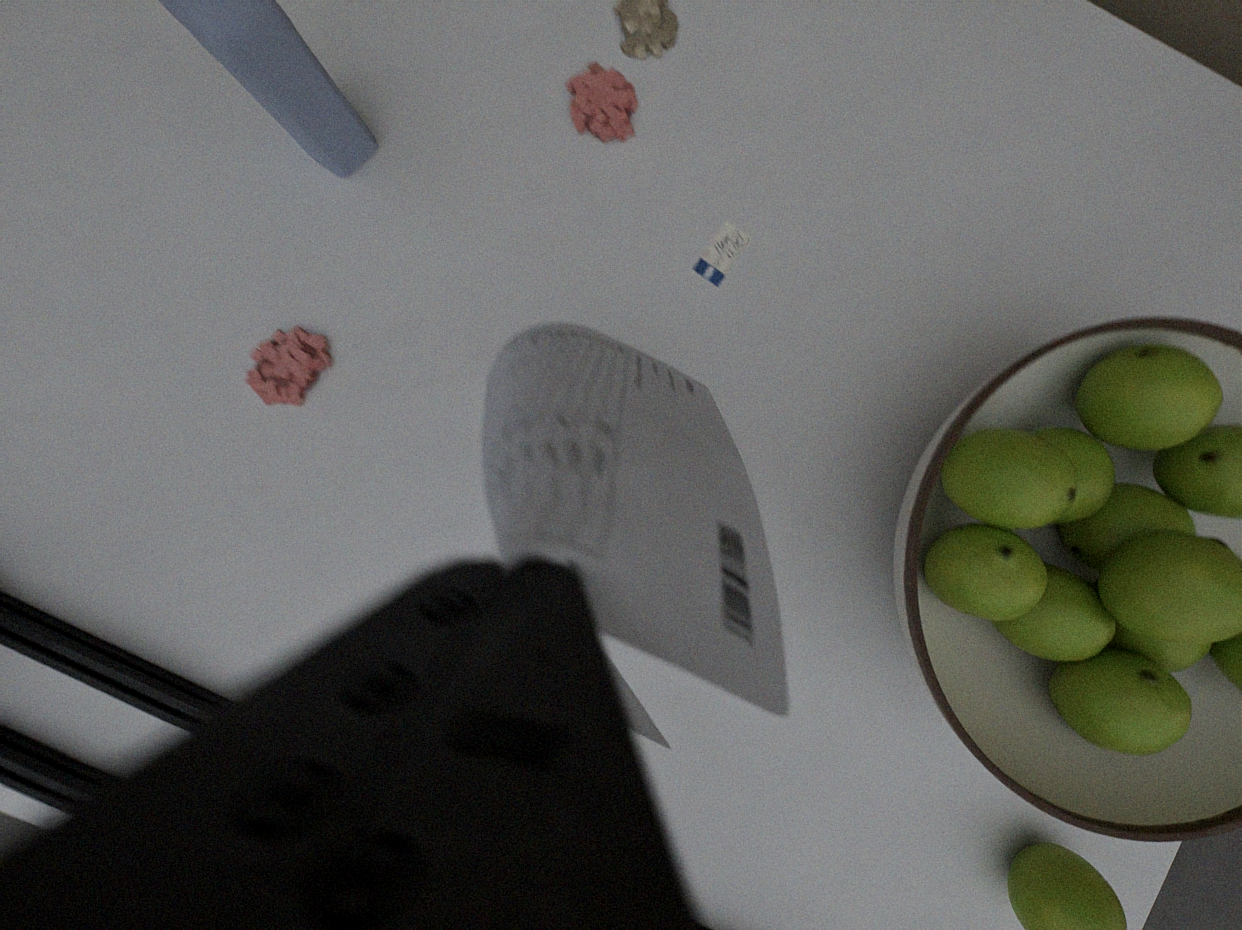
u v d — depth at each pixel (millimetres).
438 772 52
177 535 367
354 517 373
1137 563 296
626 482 128
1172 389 289
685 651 100
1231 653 316
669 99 388
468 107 381
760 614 121
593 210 385
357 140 357
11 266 365
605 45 387
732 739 384
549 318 382
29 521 363
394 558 374
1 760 341
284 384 365
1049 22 403
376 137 378
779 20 393
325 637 74
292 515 371
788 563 388
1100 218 403
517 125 383
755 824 384
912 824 389
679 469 151
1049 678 376
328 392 374
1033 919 349
